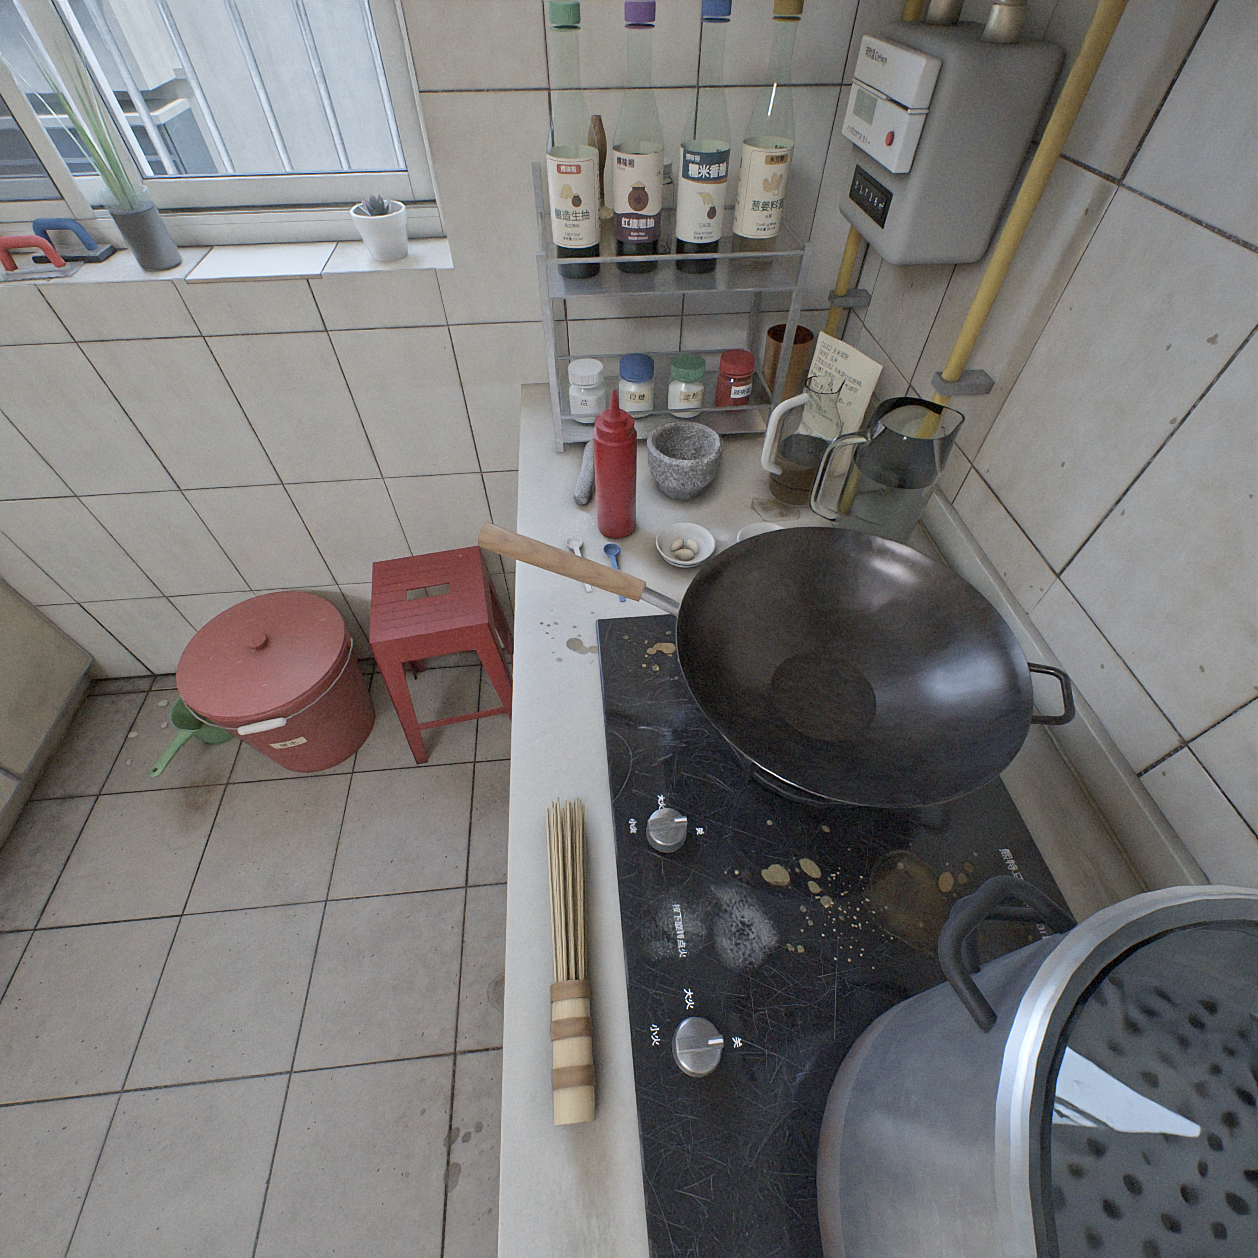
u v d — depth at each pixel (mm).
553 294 794
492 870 1330
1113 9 473
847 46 795
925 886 541
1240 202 443
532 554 591
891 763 551
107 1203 987
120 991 1180
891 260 694
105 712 1585
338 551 1381
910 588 641
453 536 1380
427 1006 1166
